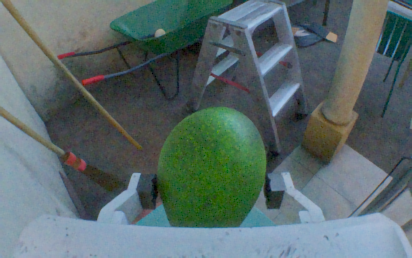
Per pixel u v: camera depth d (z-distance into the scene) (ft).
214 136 0.436
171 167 0.450
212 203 0.429
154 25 6.349
